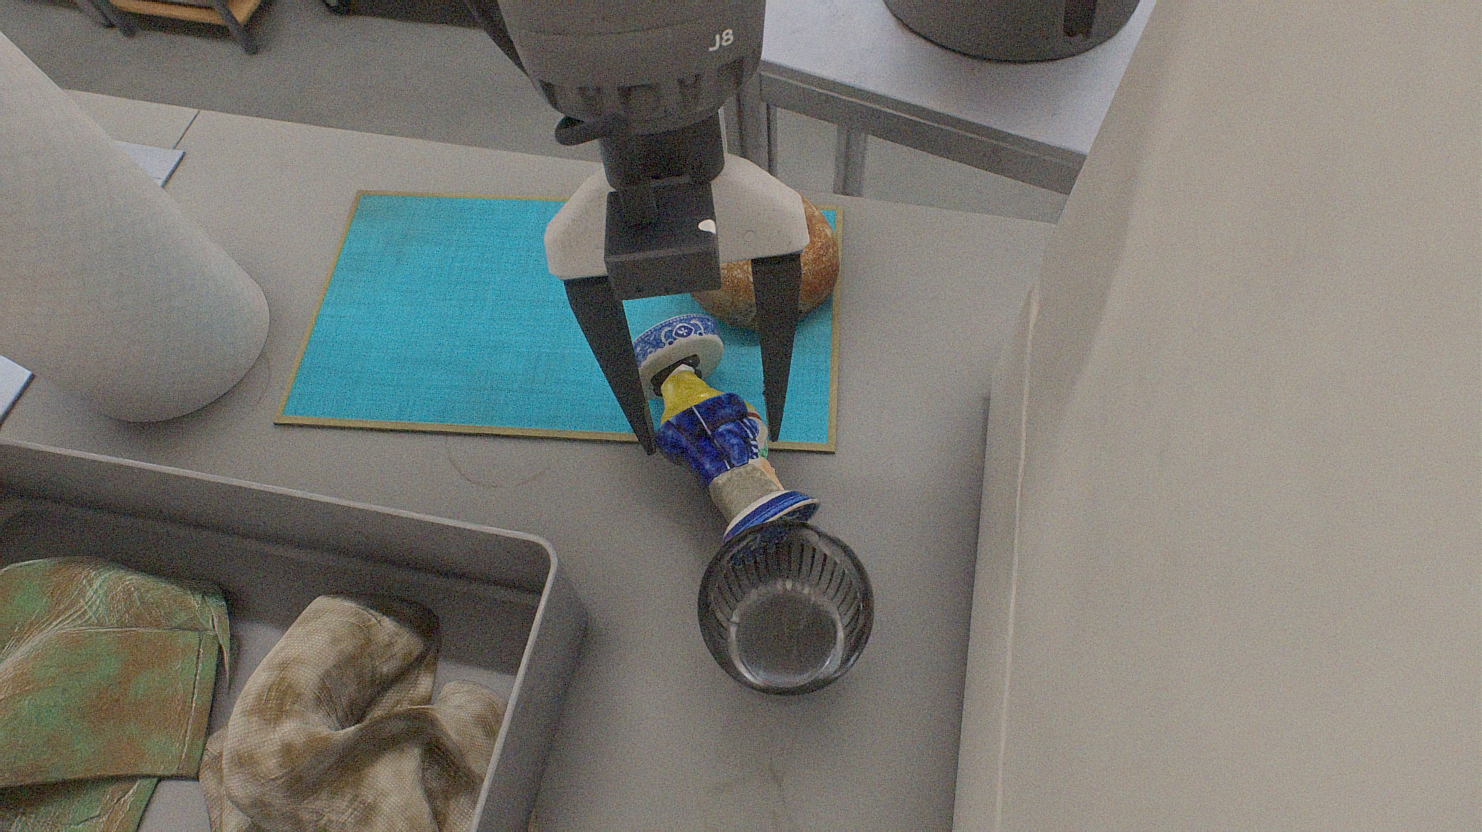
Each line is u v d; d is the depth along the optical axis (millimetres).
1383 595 119
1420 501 115
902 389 530
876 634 463
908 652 458
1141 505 219
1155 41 288
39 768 419
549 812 427
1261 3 196
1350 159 147
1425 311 120
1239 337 178
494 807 354
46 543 497
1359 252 139
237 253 595
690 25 293
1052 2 679
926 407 524
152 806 431
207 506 450
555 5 287
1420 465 116
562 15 288
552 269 392
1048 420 341
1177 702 179
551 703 419
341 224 604
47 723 422
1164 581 196
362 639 429
